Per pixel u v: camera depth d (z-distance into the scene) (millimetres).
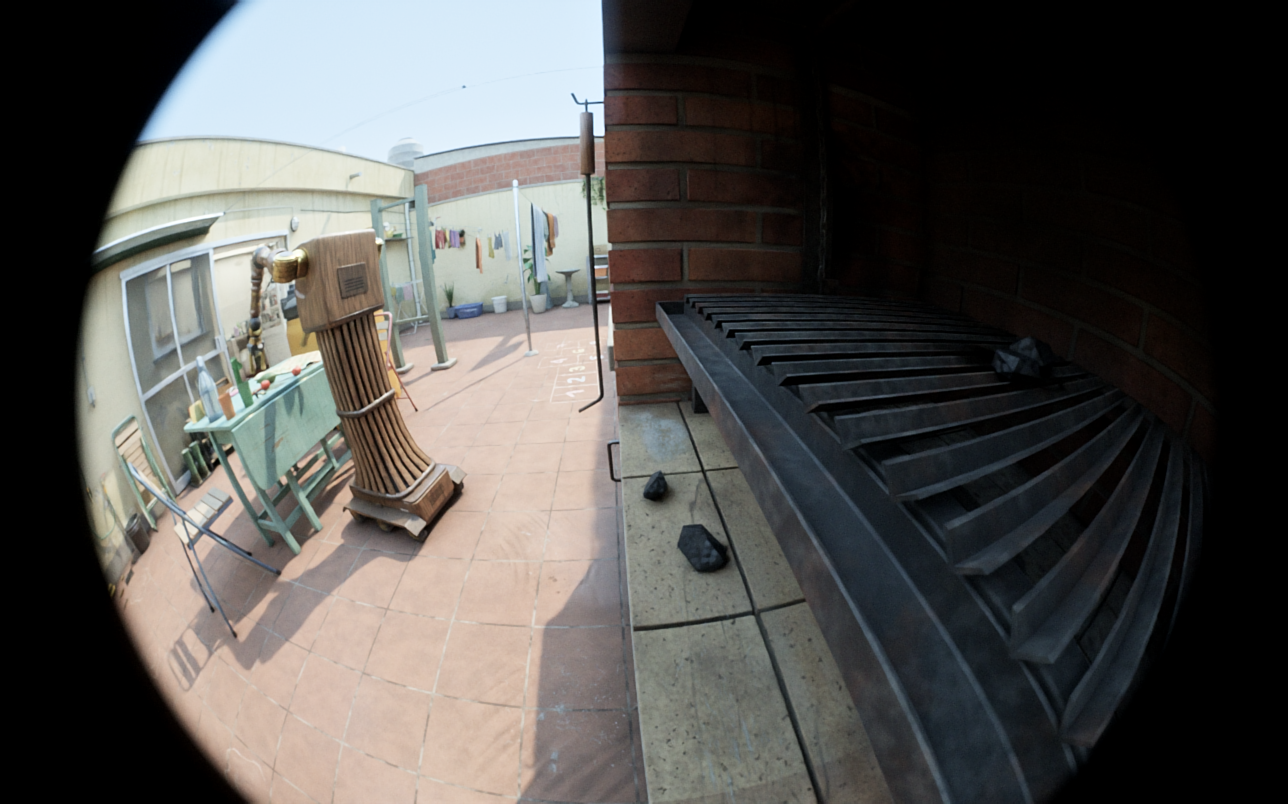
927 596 91
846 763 121
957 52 246
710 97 440
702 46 389
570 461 1868
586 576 1179
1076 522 227
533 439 2082
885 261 584
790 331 320
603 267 6215
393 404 1289
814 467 179
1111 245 139
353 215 3837
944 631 77
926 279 586
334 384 1047
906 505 116
